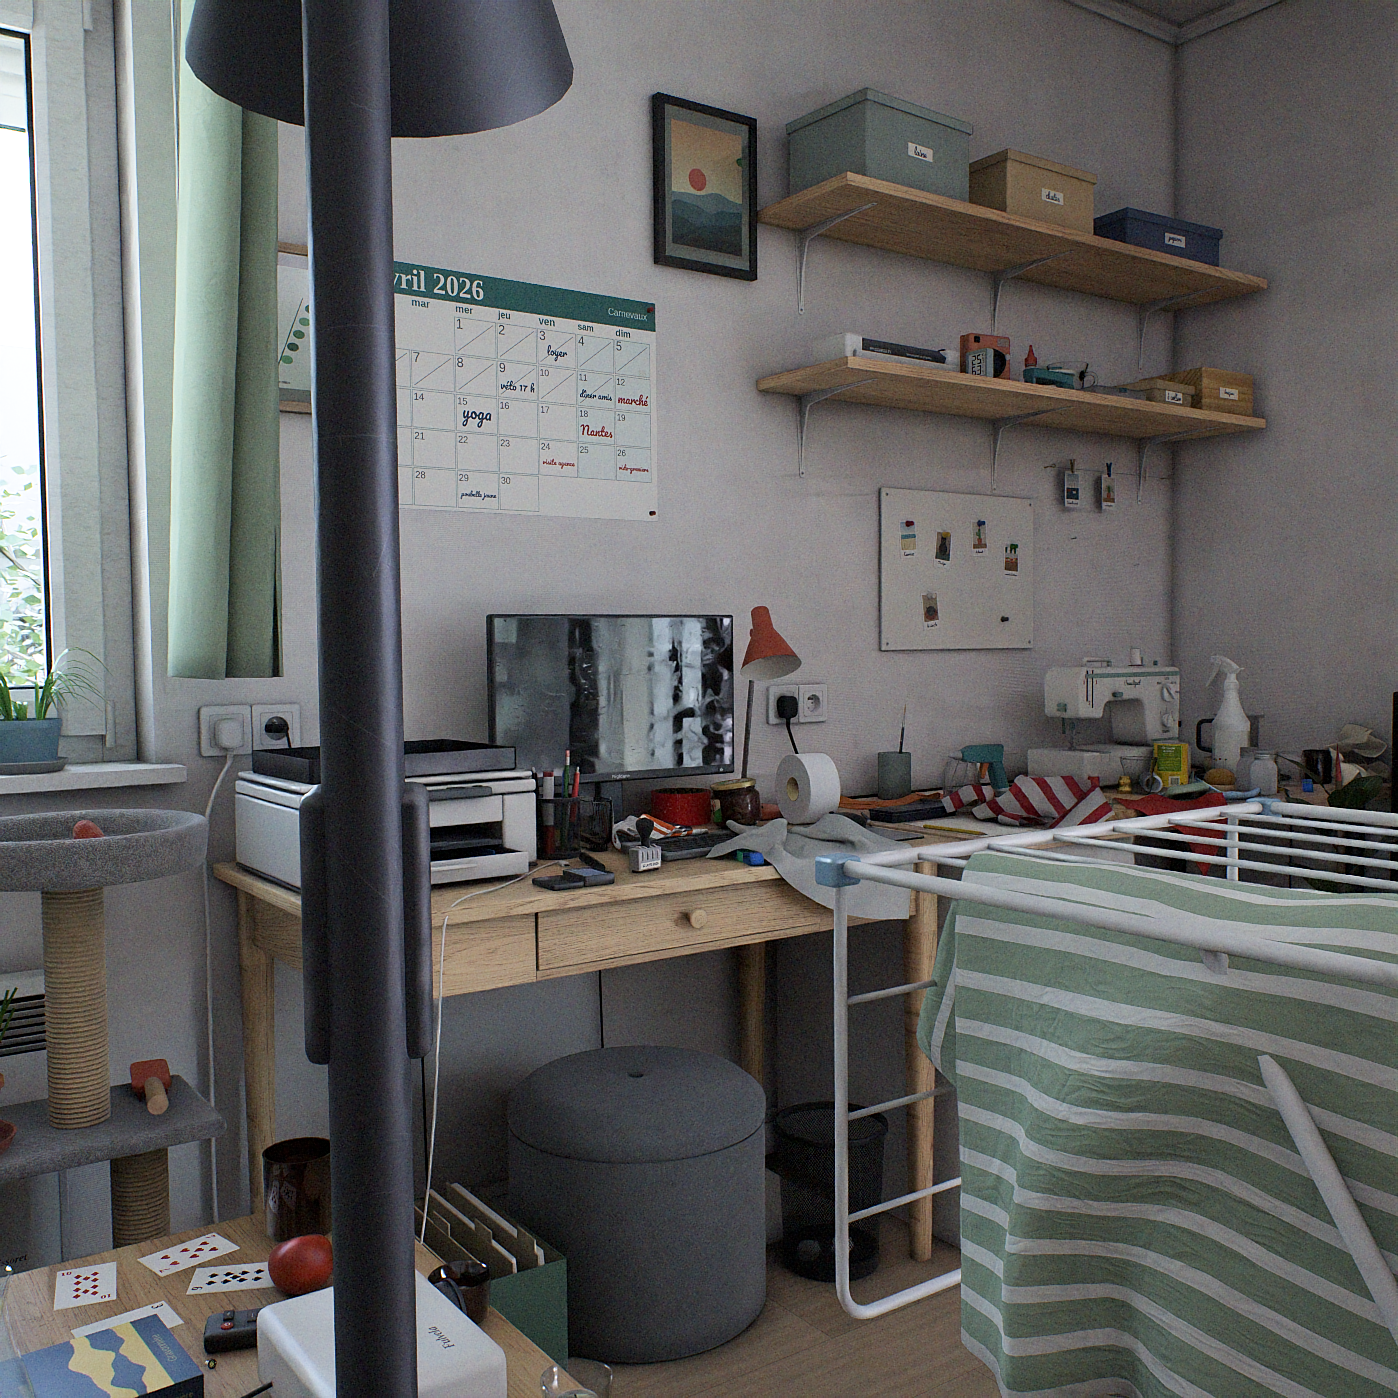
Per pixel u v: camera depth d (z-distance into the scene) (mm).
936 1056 1092
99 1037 1746
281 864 1908
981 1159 937
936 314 3043
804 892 2093
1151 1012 763
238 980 2186
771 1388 1949
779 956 2780
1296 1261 727
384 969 335
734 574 2739
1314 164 3215
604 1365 2015
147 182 2061
